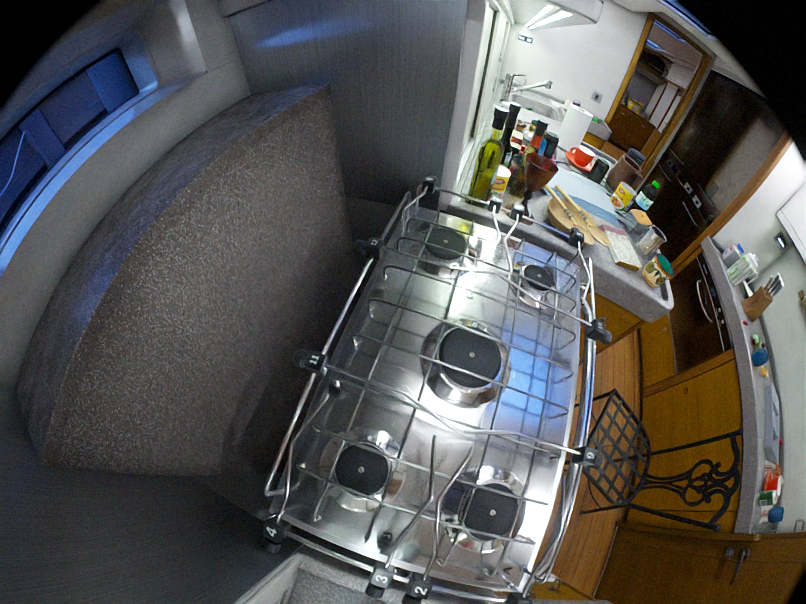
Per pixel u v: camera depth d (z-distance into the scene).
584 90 1.050
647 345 1.386
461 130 0.429
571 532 1.156
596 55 0.707
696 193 0.801
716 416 0.676
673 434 0.963
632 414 0.952
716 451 0.620
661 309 0.557
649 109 1.759
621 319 0.709
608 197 0.738
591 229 0.592
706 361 0.812
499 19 0.318
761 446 0.379
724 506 0.360
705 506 0.571
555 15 0.190
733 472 0.394
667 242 1.200
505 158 0.609
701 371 0.842
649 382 1.294
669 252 1.184
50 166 0.140
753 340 0.534
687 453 0.814
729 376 0.629
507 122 0.511
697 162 0.698
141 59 0.147
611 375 1.459
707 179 0.655
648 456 0.894
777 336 0.451
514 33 0.866
